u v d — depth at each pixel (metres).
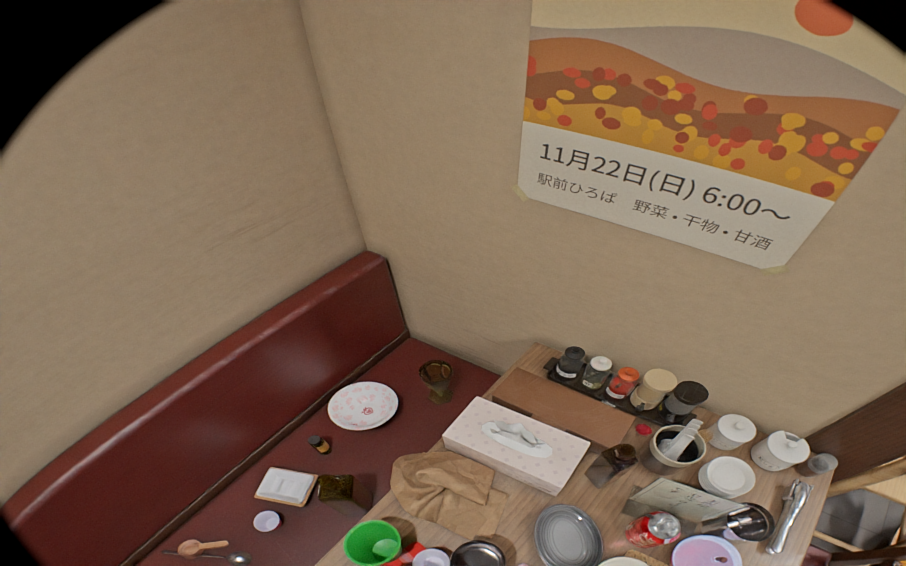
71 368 0.684
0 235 0.492
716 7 0.399
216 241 0.795
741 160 0.527
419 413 1.251
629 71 0.505
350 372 1.293
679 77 0.482
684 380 0.947
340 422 1.163
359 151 0.867
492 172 0.748
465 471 0.824
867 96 0.397
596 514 0.803
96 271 0.641
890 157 0.434
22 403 0.632
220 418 0.949
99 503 0.773
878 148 0.434
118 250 0.653
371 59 0.667
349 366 1.267
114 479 0.781
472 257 0.968
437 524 0.785
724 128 0.506
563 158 0.656
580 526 0.781
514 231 0.838
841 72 0.391
